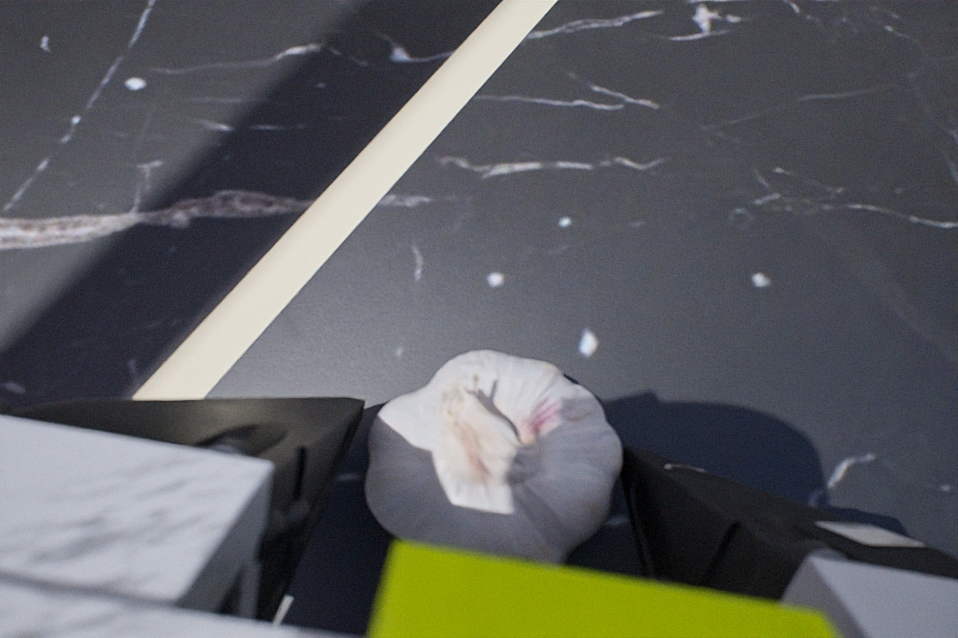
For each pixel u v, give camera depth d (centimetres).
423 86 17.5
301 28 18.1
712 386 14.7
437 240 15.8
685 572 8.7
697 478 10.3
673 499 9.6
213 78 17.4
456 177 16.5
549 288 15.5
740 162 16.9
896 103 17.7
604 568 13.3
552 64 17.9
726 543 7.9
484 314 15.2
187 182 16.2
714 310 15.4
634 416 14.4
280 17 18.2
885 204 16.6
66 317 14.9
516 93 17.5
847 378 14.9
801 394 14.7
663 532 9.7
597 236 16.0
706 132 17.2
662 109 17.4
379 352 14.8
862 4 19.0
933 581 6.1
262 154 16.6
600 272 15.6
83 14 18.0
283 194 16.2
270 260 15.5
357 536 13.4
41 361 14.5
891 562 7.0
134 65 17.5
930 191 16.7
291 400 10.7
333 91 17.3
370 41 18.0
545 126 17.1
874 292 15.7
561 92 17.5
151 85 17.3
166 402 8.5
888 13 18.9
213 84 17.3
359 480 13.8
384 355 14.8
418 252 15.7
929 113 17.6
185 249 15.6
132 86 17.2
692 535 8.7
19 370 14.4
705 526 8.4
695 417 14.4
